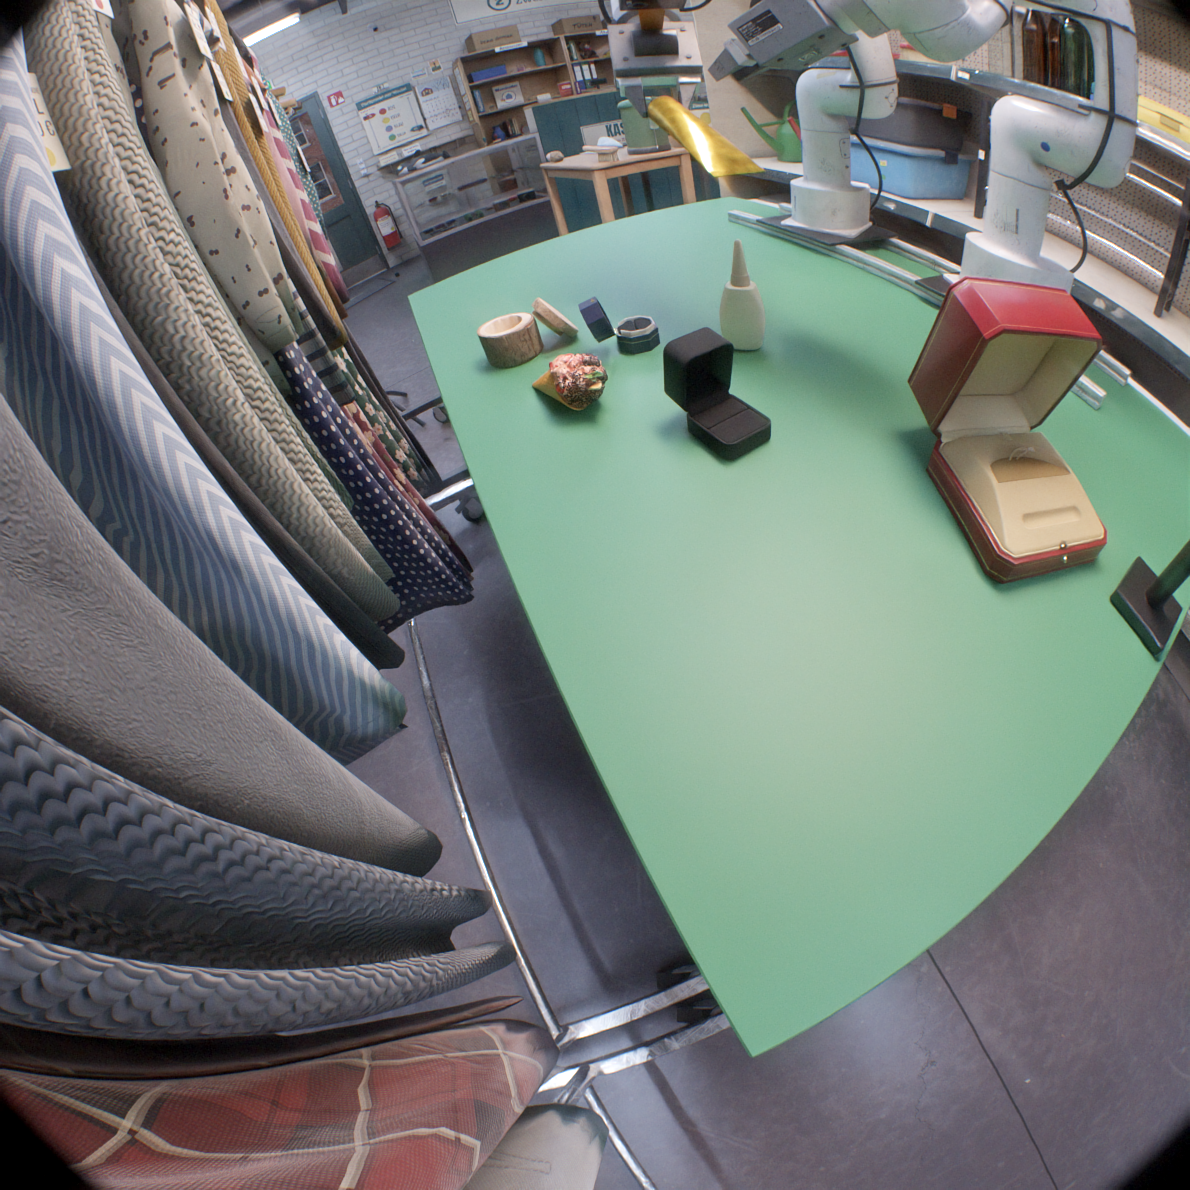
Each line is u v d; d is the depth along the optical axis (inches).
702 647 10.95
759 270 22.89
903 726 8.82
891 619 10.30
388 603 11.11
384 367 92.01
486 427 17.78
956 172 34.64
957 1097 14.06
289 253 14.38
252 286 10.39
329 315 17.27
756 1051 5.68
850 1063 19.25
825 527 12.19
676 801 9.05
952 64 25.74
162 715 2.86
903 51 24.18
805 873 7.64
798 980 6.40
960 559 10.73
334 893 3.70
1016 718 8.10
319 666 6.64
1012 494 9.81
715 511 13.20
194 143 6.23
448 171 105.37
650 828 8.82
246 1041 3.96
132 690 2.60
